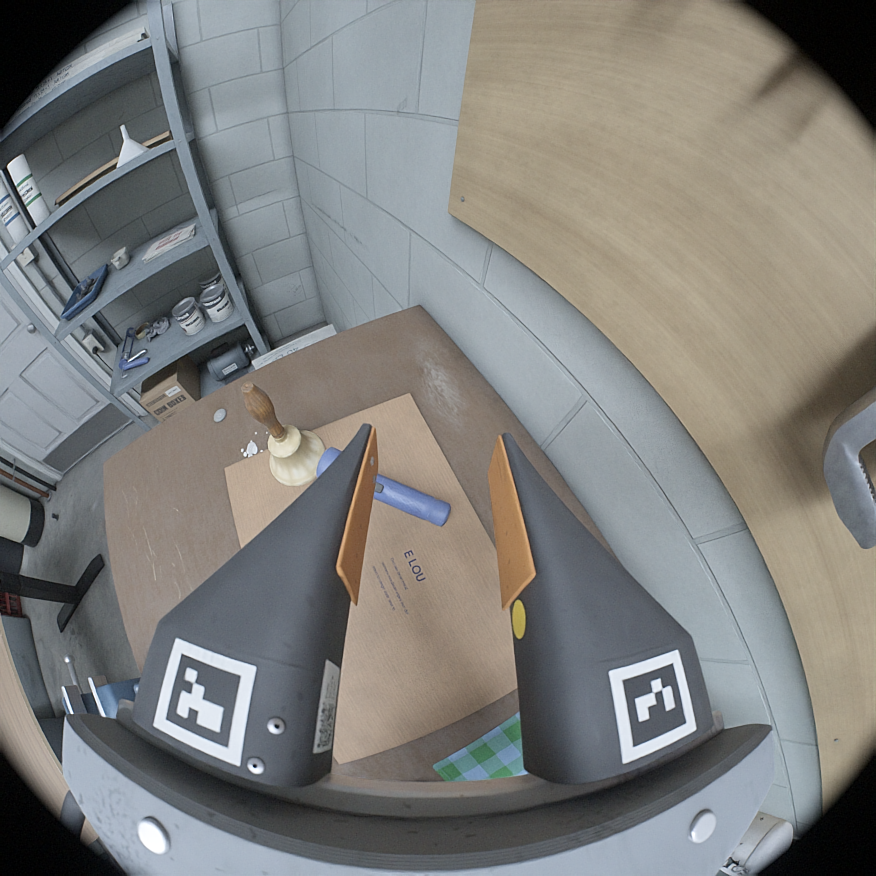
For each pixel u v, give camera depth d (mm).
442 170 301
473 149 223
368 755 223
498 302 362
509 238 264
